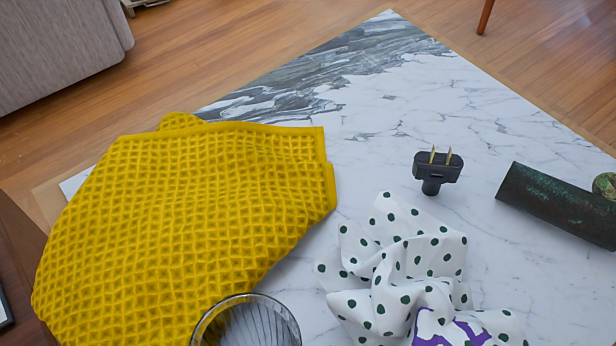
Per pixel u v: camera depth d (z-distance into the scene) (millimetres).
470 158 426
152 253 343
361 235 357
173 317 322
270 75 497
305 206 379
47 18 1387
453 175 374
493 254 370
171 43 1746
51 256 370
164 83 1623
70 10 1413
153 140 427
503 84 483
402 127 449
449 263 344
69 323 332
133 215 372
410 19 549
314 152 432
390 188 409
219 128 430
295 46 1715
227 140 423
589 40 1685
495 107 461
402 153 431
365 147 437
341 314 314
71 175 432
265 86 487
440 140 439
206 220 360
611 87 1548
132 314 323
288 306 351
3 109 1477
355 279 356
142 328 319
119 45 1595
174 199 382
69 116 1546
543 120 449
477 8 1812
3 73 1408
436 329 280
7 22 1326
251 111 467
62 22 1421
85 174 428
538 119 450
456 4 1830
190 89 1602
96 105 1571
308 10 1837
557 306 345
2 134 1509
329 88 483
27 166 1430
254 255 345
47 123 1531
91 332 322
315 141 439
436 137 441
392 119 456
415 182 412
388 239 369
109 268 345
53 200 417
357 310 304
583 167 416
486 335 280
